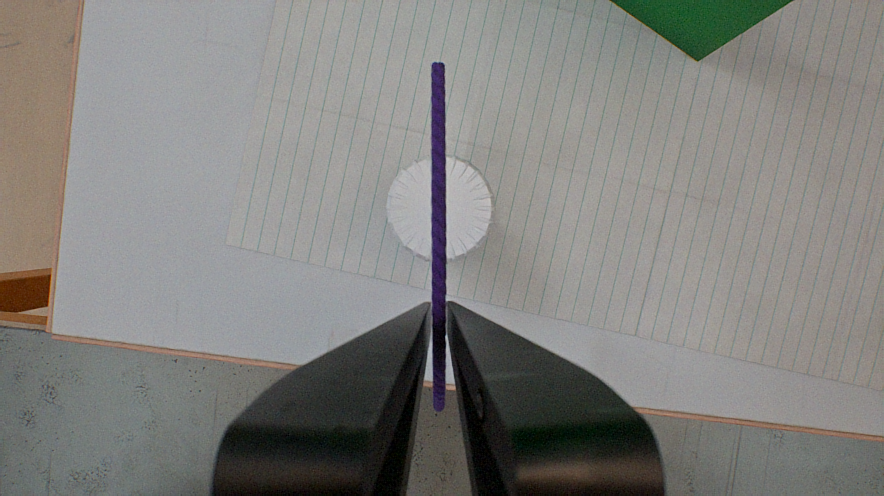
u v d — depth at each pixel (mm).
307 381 87
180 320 268
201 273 267
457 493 388
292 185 266
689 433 390
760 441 391
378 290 270
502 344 107
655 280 273
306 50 262
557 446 70
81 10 260
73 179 264
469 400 120
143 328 268
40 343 375
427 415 384
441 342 137
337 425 73
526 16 264
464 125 266
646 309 273
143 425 379
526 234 270
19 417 377
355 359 98
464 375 115
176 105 263
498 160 267
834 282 275
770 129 270
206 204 266
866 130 271
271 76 263
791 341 276
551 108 267
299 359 271
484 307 272
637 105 268
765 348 276
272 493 68
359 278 270
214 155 265
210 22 261
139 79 262
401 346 106
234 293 268
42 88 1015
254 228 266
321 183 266
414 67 264
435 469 386
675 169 270
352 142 265
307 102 264
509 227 269
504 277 271
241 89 263
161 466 381
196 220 266
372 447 73
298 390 84
